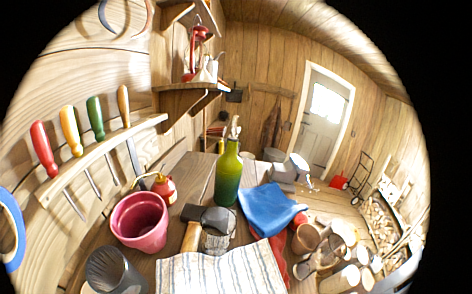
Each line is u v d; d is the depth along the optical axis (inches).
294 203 18.67
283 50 40.49
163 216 10.40
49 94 2.21
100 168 9.42
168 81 16.92
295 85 54.00
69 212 6.41
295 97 58.64
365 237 44.53
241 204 17.31
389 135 29.12
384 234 30.40
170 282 9.73
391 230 27.22
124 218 11.63
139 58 8.47
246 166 26.66
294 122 70.05
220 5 17.79
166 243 13.66
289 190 20.76
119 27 3.39
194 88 14.29
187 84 13.02
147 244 9.49
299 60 41.50
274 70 51.82
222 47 43.54
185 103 16.44
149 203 13.12
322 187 82.04
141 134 14.33
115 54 5.52
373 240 40.91
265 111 71.18
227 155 14.10
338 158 73.38
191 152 30.40
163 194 15.85
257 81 59.65
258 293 9.70
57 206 5.23
